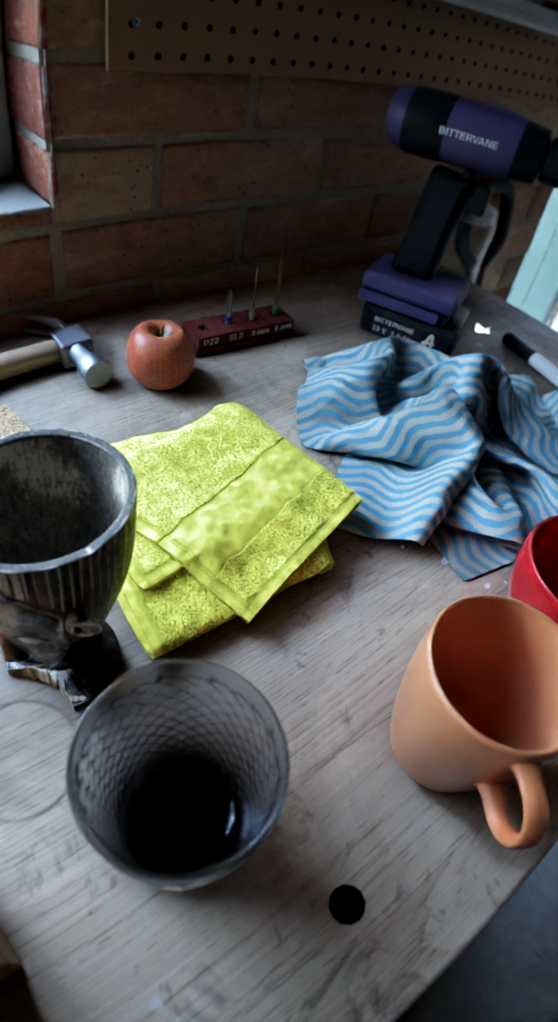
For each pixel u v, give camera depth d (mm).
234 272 671
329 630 354
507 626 279
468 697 317
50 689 301
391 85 620
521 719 284
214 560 347
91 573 224
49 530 286
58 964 212
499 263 1049
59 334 503
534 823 203
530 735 271
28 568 206
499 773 229
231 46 458
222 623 341
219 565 347
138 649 326
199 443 407
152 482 379
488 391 523
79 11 386
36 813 256
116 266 569
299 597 368
